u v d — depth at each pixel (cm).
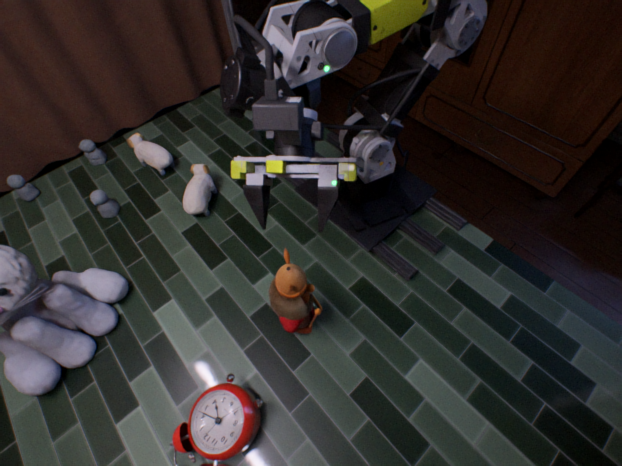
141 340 52.3
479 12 40.1
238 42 87.0
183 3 76.1
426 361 48.6
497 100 138.0
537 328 50.6
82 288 53.3
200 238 63.3
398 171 67.6
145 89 82.1
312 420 44.8
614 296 127.2
